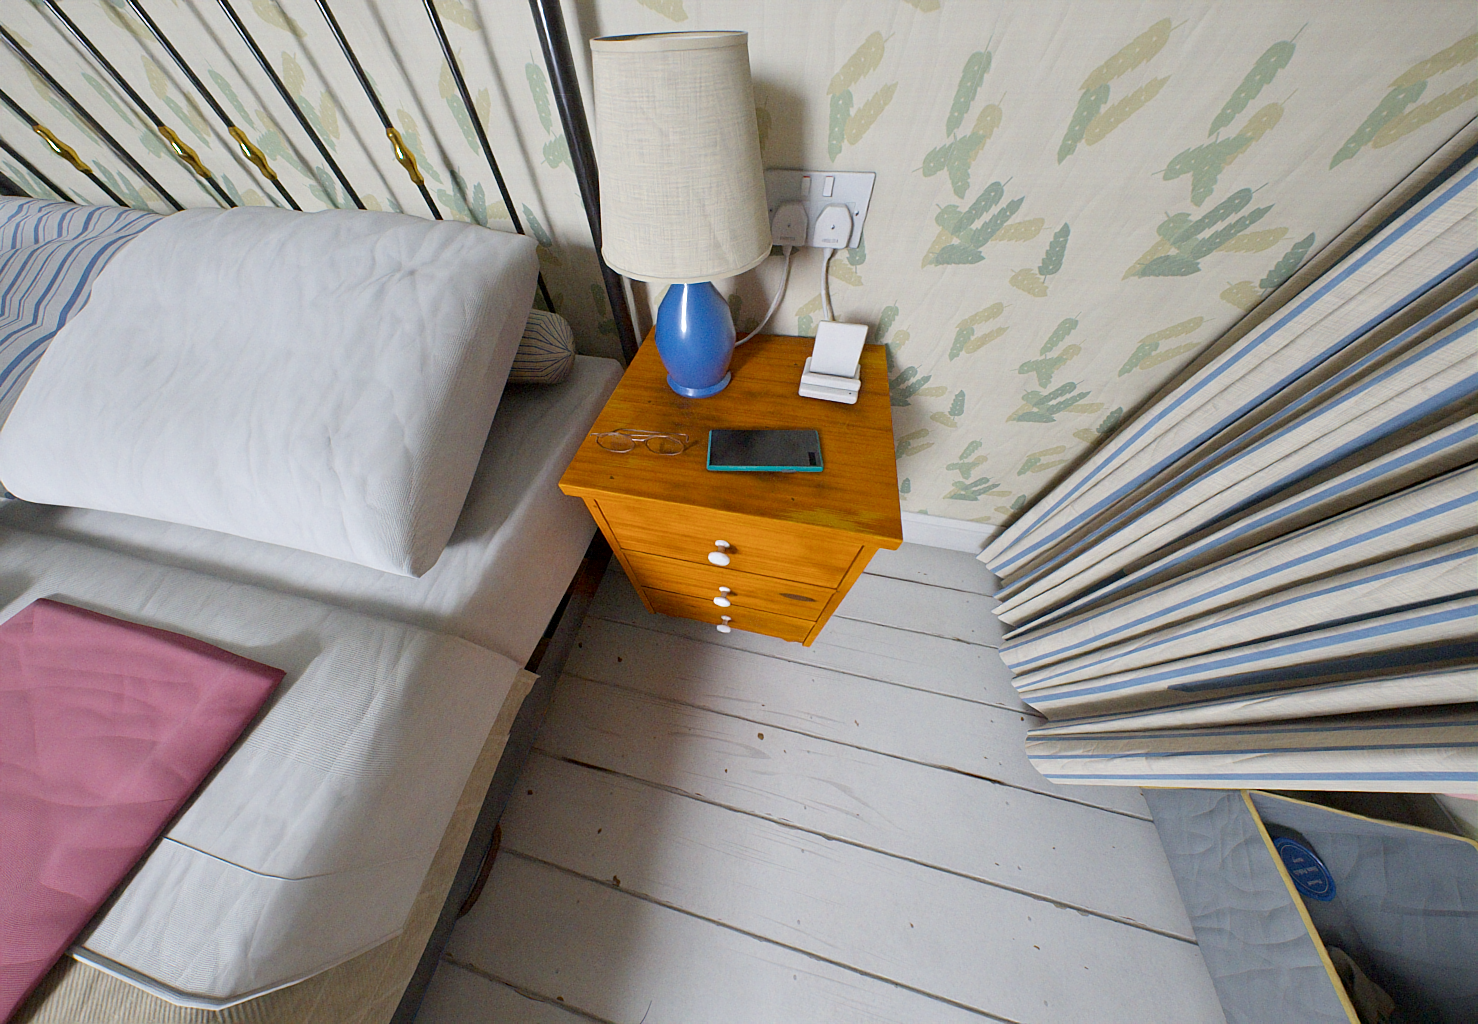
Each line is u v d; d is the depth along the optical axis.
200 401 0.375
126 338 0.402
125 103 0.596
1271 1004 0.522
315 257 0.406
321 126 0.562
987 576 1.014
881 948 0.623
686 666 0.898
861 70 0.405
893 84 0.408
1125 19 0.346
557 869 0.693
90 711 0.336
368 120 0.542
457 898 0.452
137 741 0.321
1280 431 0.421
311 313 0.386
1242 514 0.473
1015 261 0.511
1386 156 0.376
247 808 0.294
